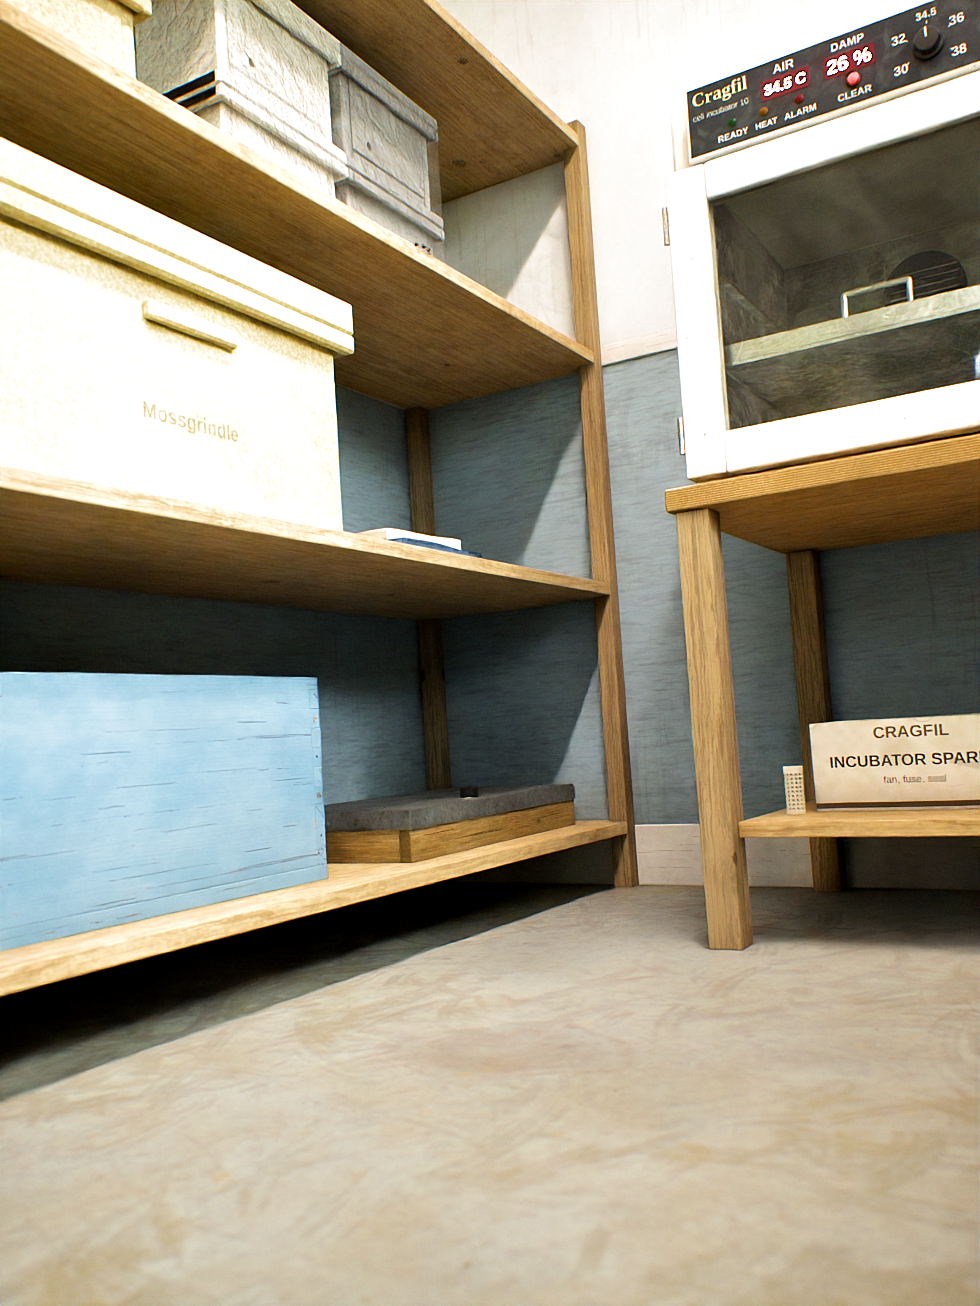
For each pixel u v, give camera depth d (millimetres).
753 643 2008
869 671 1905
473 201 2333
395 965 1490
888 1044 1000
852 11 1948
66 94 1181
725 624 1498
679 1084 924
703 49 2084
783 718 1978
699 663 1480
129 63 1288
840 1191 699
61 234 1158
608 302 2170
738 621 2023
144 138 1273
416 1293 604
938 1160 738
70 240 1173
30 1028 1271
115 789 1196
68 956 1029
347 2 1712
